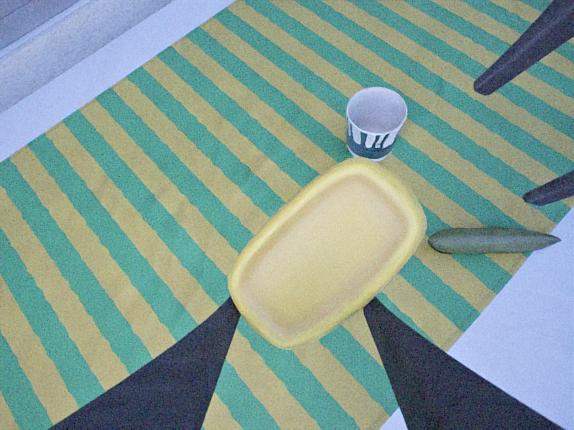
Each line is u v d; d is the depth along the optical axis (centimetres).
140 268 52.8
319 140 59.1
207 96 64.5
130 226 55.6
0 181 60.7
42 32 74.2
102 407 7.1
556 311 46.4
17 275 53.9
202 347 9.7
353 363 45.7
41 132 64.3
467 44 64.7
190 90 65.4
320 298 11.5
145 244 54.3
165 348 48.2
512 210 52.0
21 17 71.8
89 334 49.7
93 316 50.6
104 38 82.9
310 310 11.5
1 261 55.0
